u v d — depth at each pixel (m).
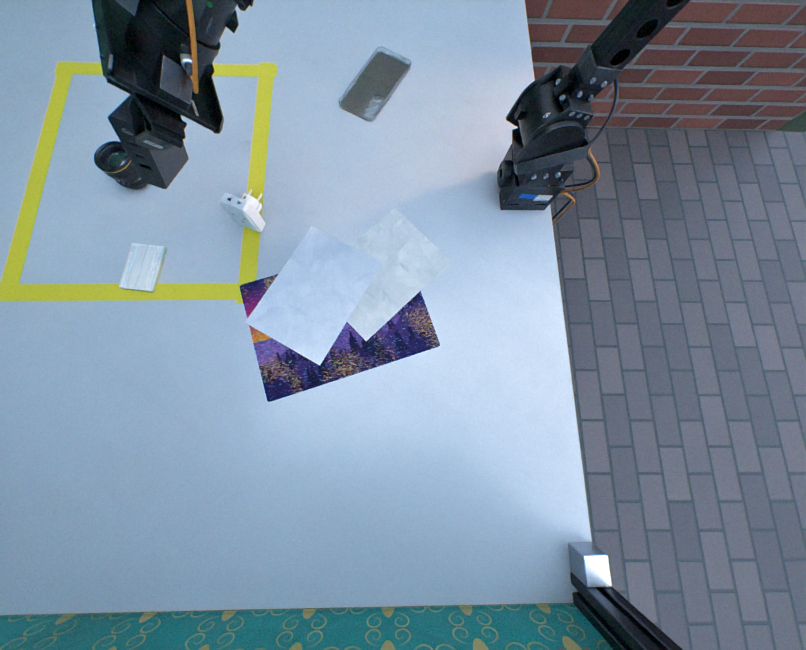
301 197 0.556
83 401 0.476
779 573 1.158
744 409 1.281
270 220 0.546
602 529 1.177
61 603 0.422
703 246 1.431
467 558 0.442
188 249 0.531
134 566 0.432
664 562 1.158
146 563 0.433
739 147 1.548
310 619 0.406
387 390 0.489
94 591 0.425
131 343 0.496
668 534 1.178
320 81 0.610
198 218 0.544
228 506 0.450
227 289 0.518
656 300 1.372
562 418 0.485
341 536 0.445
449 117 0.598
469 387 0.492
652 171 1.509
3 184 0.550
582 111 0.368
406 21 0.646
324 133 0.585
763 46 1.185
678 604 1.130
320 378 0.490
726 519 1.192
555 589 0.437
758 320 1.362
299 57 0.621
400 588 0.433
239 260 0.529
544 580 0.439
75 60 0.608
